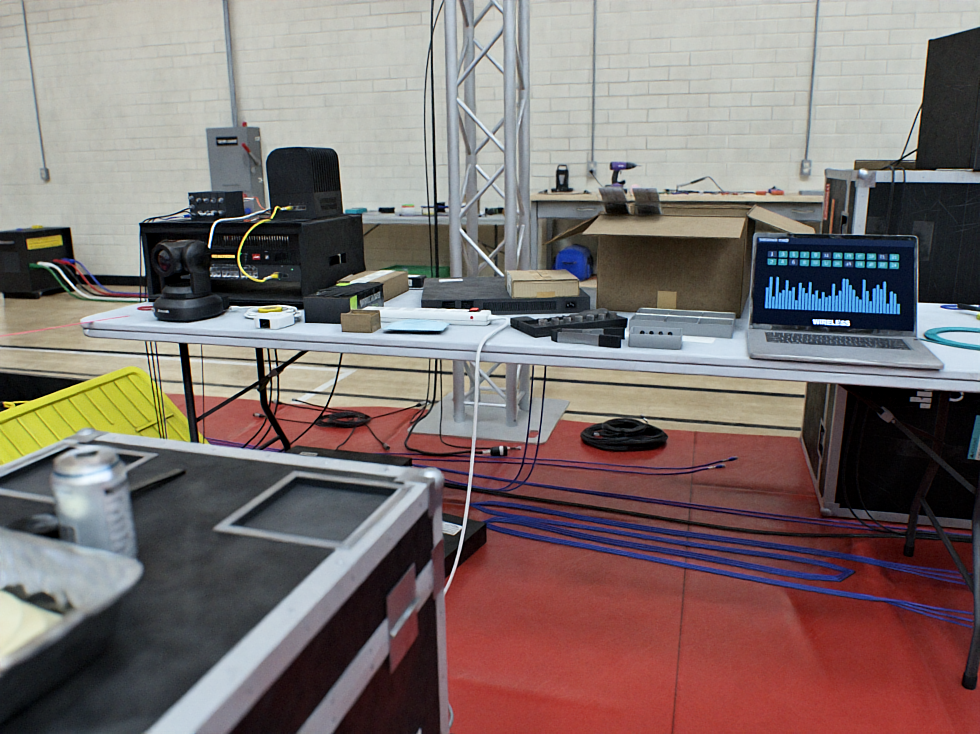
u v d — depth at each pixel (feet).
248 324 6.248
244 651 2.047
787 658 5.729
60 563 2.183
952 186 6.920
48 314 20.100
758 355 4.938
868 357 4.814
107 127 23.573
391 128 21.049
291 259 6.864
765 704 5.239
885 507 7.820
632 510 8.263
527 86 10.396
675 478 9.084
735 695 5.339
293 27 21.092
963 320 6.065
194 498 3.022
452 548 7.059
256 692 1.998
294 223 6.637
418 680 3.175
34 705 1.838
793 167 18.485
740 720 5.092
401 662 2.981
